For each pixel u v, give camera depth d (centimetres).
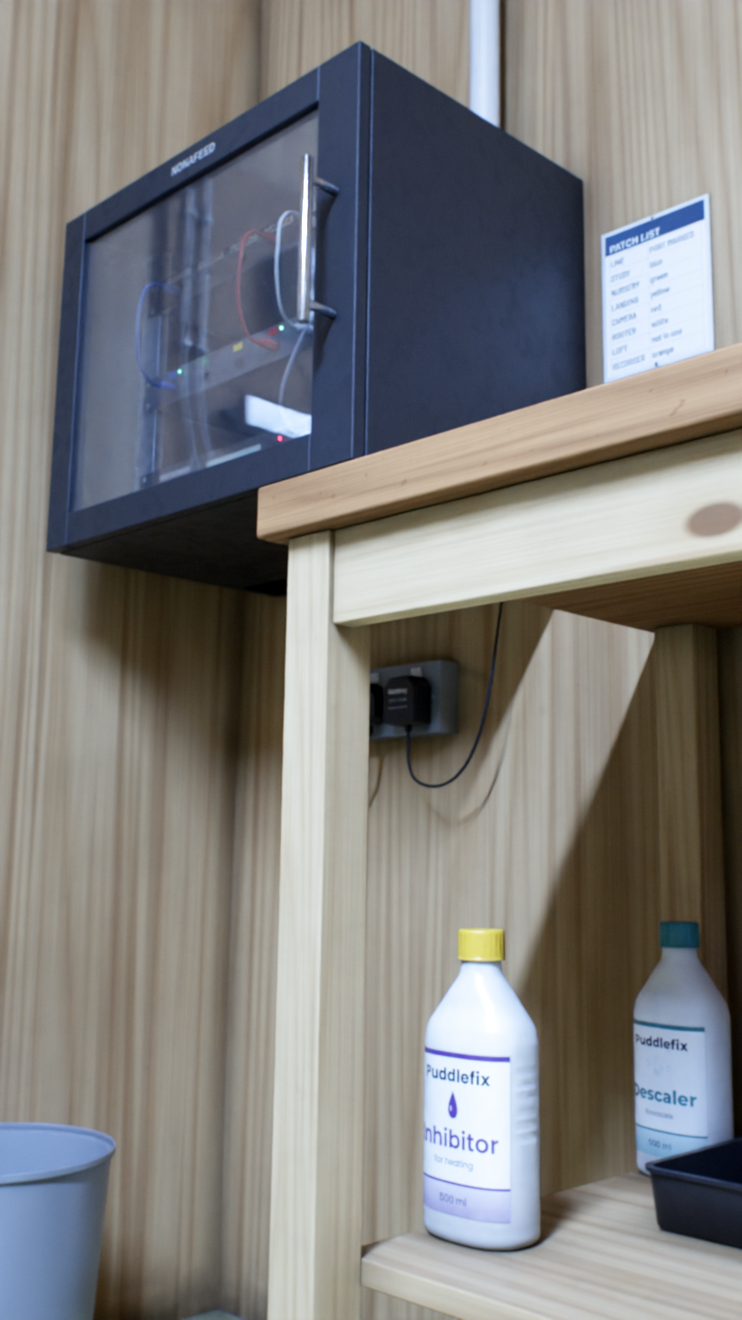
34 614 164.0
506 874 147.0
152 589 177.4
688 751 125.6
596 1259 88.2
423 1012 153.0
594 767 140.4
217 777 181.5
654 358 141.7
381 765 163.5
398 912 158.0
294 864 91.1
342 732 92.0
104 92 181.4
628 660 139.2
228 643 185.7
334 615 92.4
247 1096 172.9
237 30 201.1
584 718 142.2
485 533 83.2
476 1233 90.0
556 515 79.3
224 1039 177.2
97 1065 162.9
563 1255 89.0
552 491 79.8
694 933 114.3
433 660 159.6
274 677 180.8
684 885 123.9
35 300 169.5
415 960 155.0
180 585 180.8
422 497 85.4
